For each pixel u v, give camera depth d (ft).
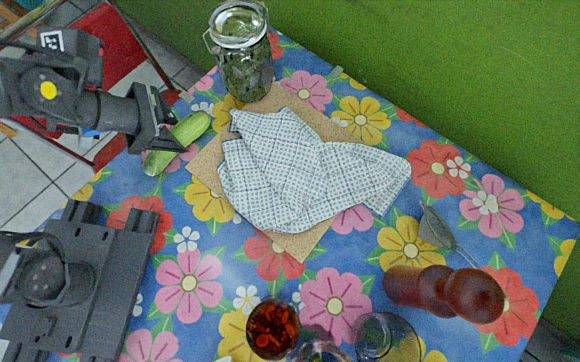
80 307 1.340
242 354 1.432
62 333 1.304
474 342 1.443
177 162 1.783
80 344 1.309
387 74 2.137
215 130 1.859
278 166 1.669
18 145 4.560
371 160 1.754
